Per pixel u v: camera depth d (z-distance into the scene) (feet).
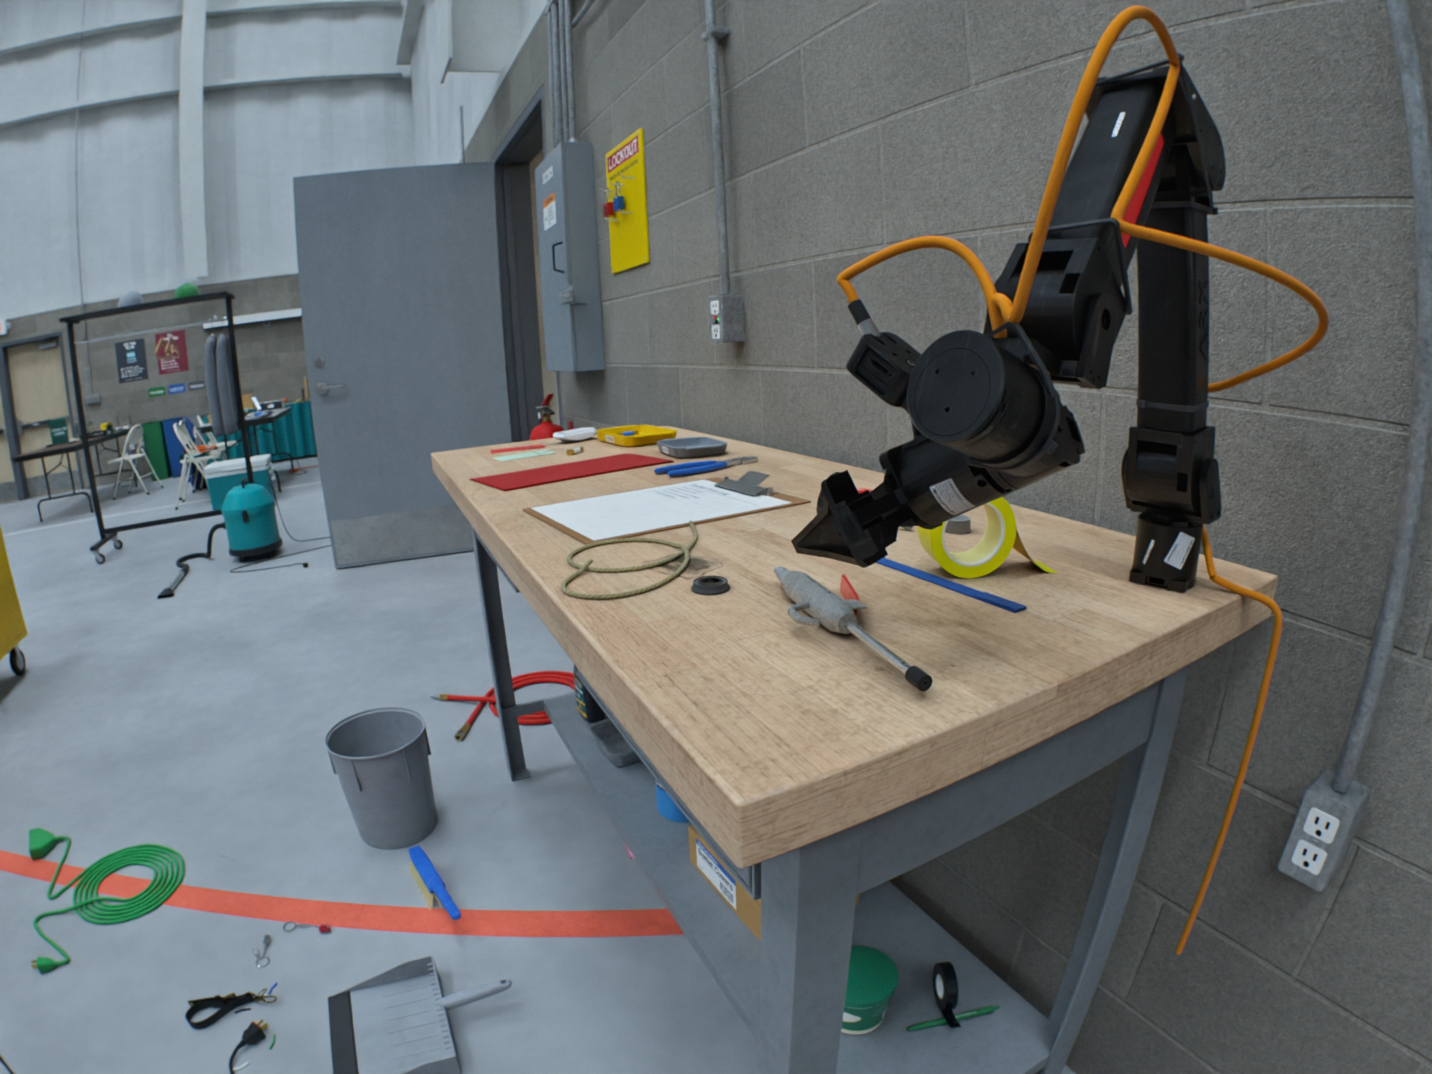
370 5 27.097
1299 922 1.882
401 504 12.575
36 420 25.425
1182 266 1.560
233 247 27.718
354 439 12.037
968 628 1.725
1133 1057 2.560
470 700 7.396
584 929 4.303
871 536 1.424
